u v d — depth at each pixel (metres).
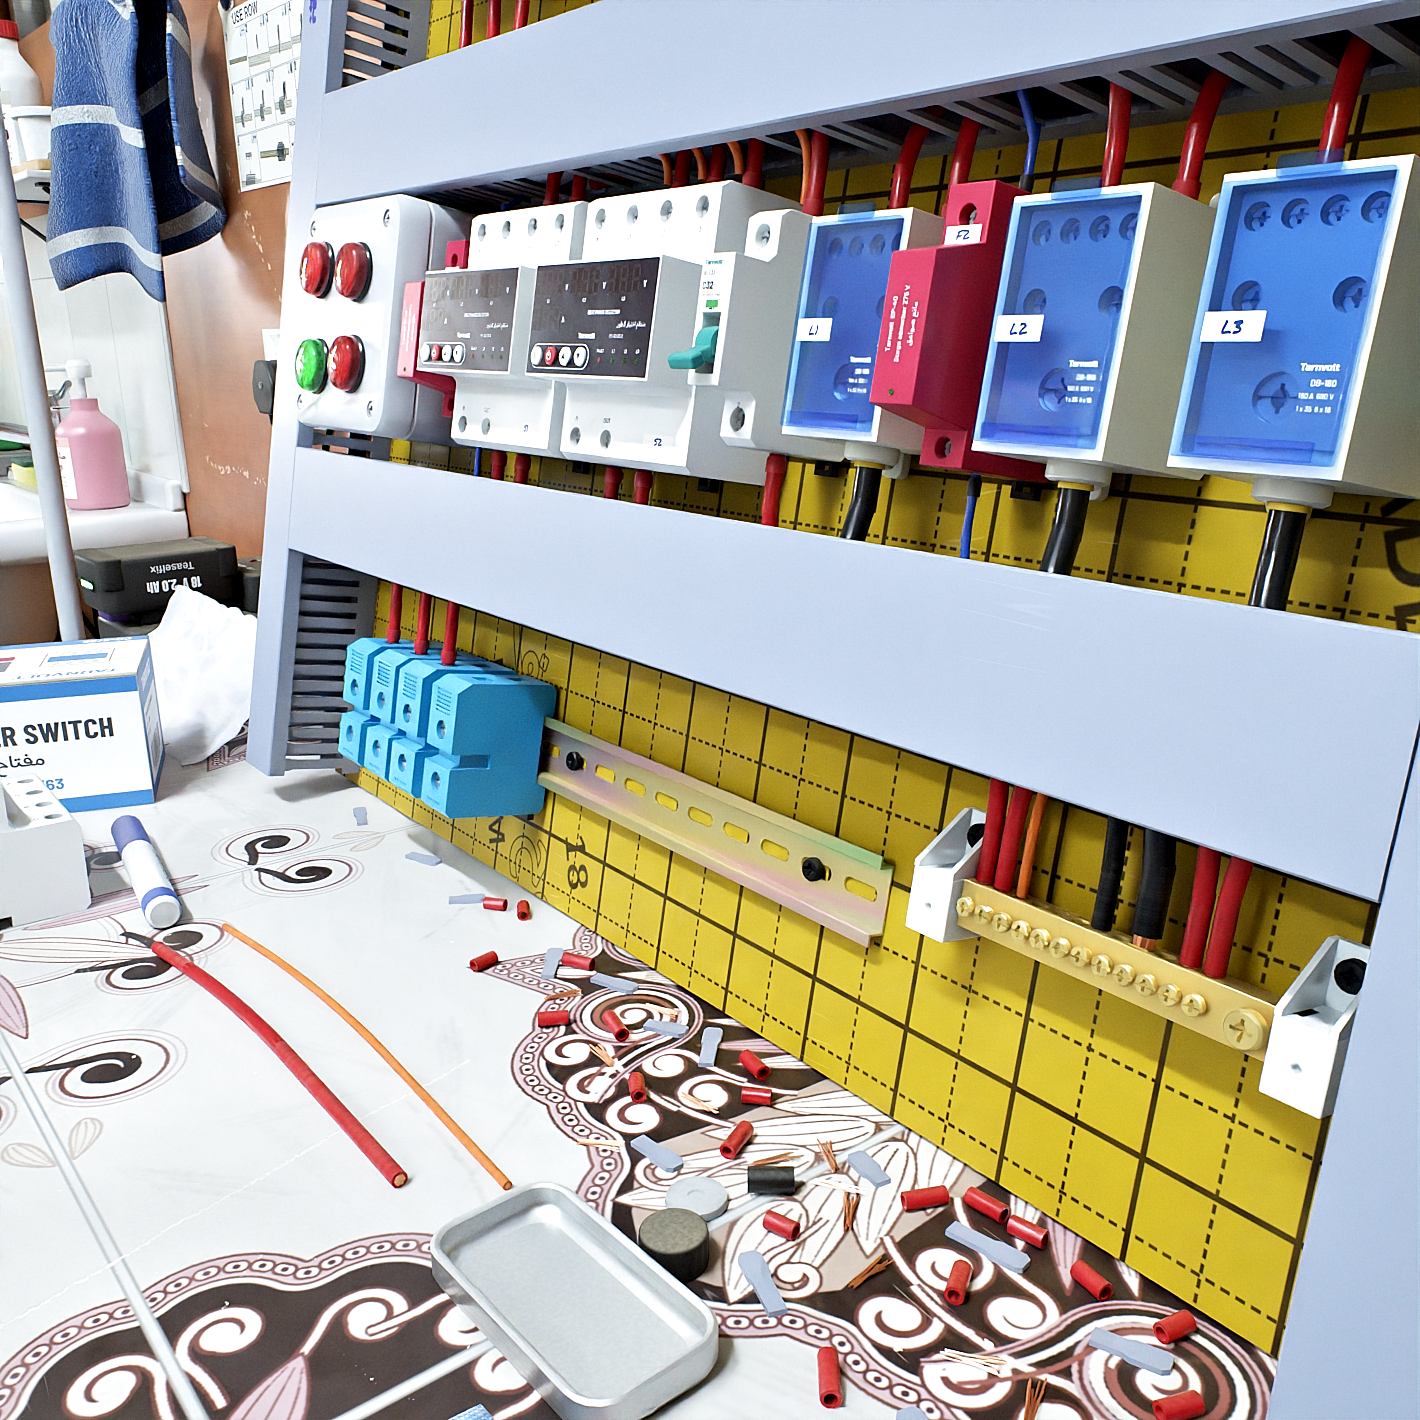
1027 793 0.425
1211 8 0.330
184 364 1.481
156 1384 0.380
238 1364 0.386
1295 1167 0.375
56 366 1.544
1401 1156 0.295
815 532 0.526
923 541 0.482
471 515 0.619
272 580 0.811
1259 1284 0.384
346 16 0.749
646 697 0.614
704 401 0.506
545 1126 0.496
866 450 0.449
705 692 0.580
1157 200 0.352
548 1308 0.400
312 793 0.851
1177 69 0.402
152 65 1.271
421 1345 0.392
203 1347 0.393
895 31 0.412
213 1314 0.406
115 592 1.140
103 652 0.862
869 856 0.492
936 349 0.389
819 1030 0.524
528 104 0.580
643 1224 0.424
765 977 0.549
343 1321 0.402
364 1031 0.558
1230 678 0.325
